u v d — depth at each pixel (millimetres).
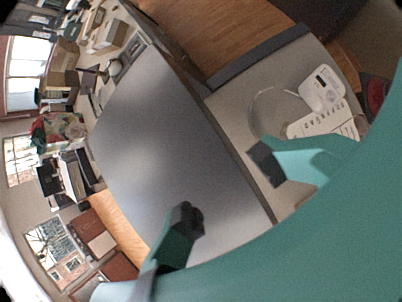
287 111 284
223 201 142
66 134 406
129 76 151
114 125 177
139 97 152
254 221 135
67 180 928
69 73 441
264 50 256
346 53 600
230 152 130
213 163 137
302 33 207
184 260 57
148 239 210
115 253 2637
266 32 864
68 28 364
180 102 135
